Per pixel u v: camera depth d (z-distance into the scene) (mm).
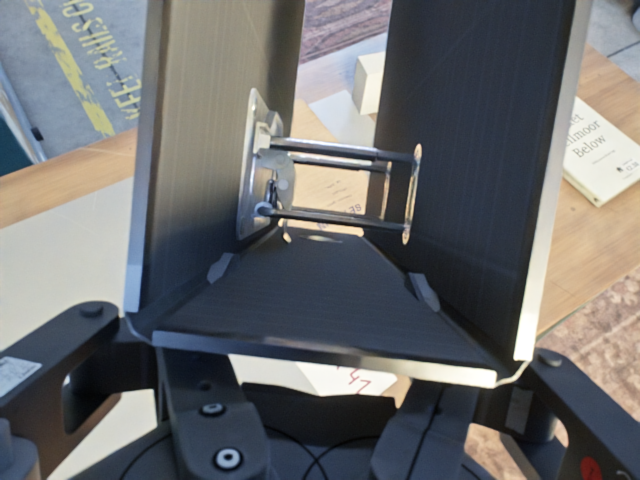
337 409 95
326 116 672
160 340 87
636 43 1991
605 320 1384
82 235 561
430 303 143
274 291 132
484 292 105
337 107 681
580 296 560
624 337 1363
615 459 90
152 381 122
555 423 119
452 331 112
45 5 1908
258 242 257
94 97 1693
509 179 99
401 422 81
